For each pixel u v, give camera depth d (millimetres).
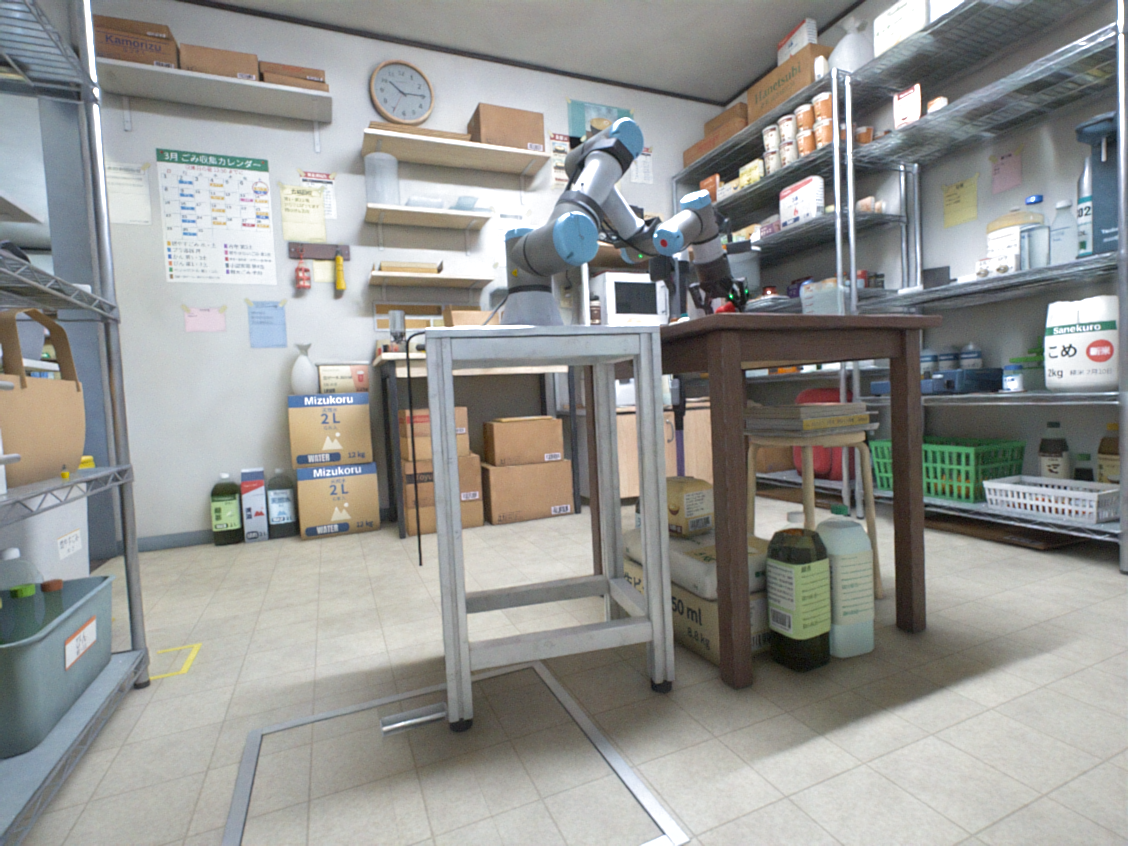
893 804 748
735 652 1041
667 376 2993
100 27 2098
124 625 1535
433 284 2764
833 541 1144
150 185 2352
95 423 2256
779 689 1044
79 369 2232
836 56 2392
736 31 2802
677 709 996
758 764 840
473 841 721
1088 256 1649
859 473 2286
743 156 3068
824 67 2362
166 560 2204
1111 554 1706
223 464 2478
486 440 2689
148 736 995
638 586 1395
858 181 2687
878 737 889
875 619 1328
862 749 862
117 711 1086
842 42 2392
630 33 2776
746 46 2930
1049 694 984
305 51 2573
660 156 3332
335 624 1466
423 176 2792
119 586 1894
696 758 861
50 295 1031
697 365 1104
